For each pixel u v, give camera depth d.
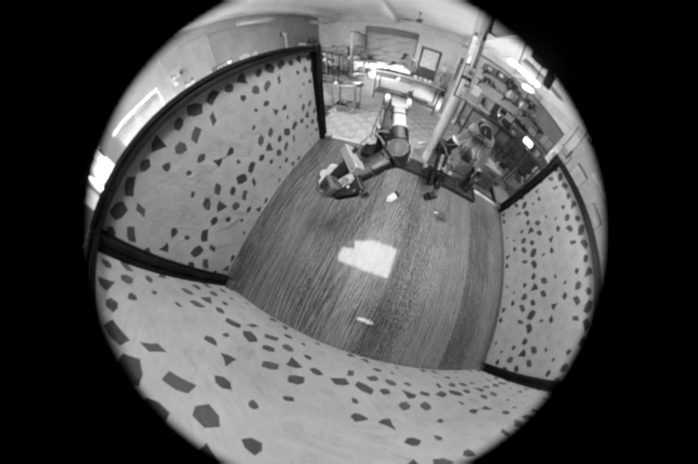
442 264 0.575
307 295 0.528
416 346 0.449
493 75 0.825
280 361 0.243
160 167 0.154
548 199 0.277
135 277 0.094
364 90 3.049
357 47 2.931
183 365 0.070
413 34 1.913
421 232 0.630
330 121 2.193
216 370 0.112
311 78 0.479
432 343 0.448
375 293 0.535
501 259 0.575
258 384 0.139
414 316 0.497
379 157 0.351
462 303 0.505
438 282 0.546
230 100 0.248
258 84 0.291
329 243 0.606
